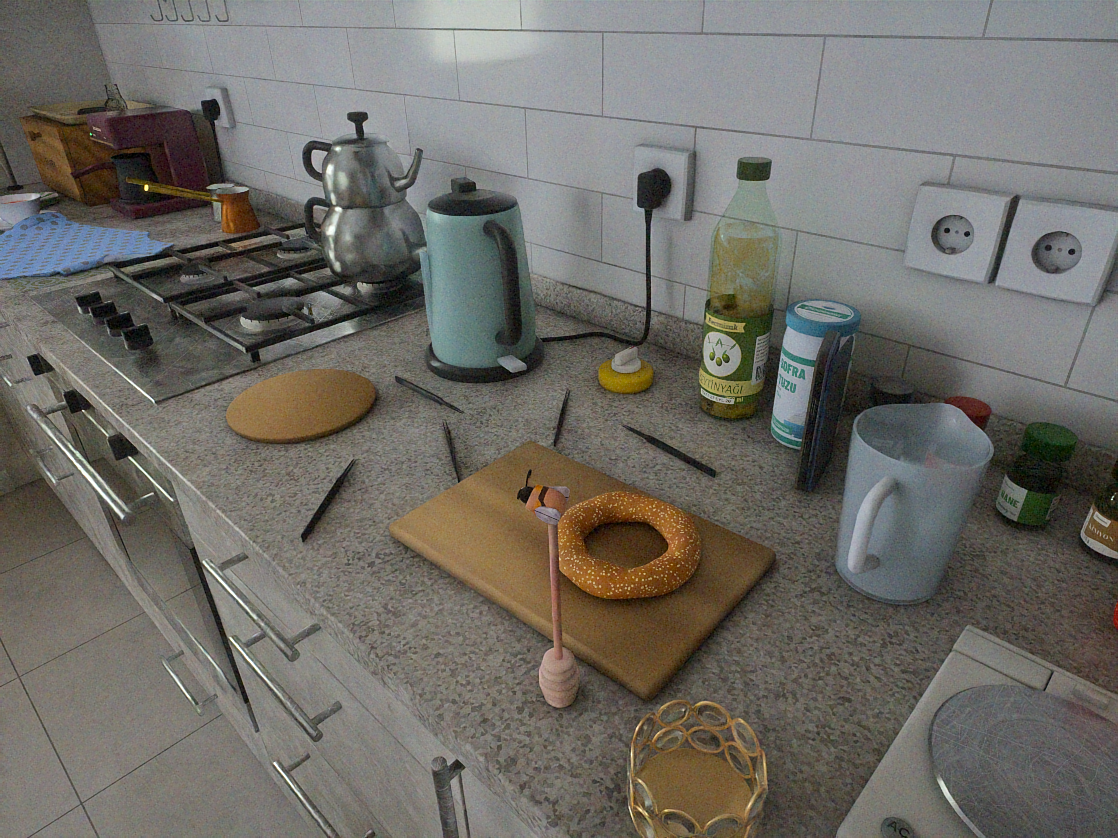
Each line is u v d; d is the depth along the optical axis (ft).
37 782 4.796
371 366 3.333
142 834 4.481
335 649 2.408
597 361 3.329
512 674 1.803
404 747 2.306
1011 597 1.994
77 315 3.925
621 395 3.043
